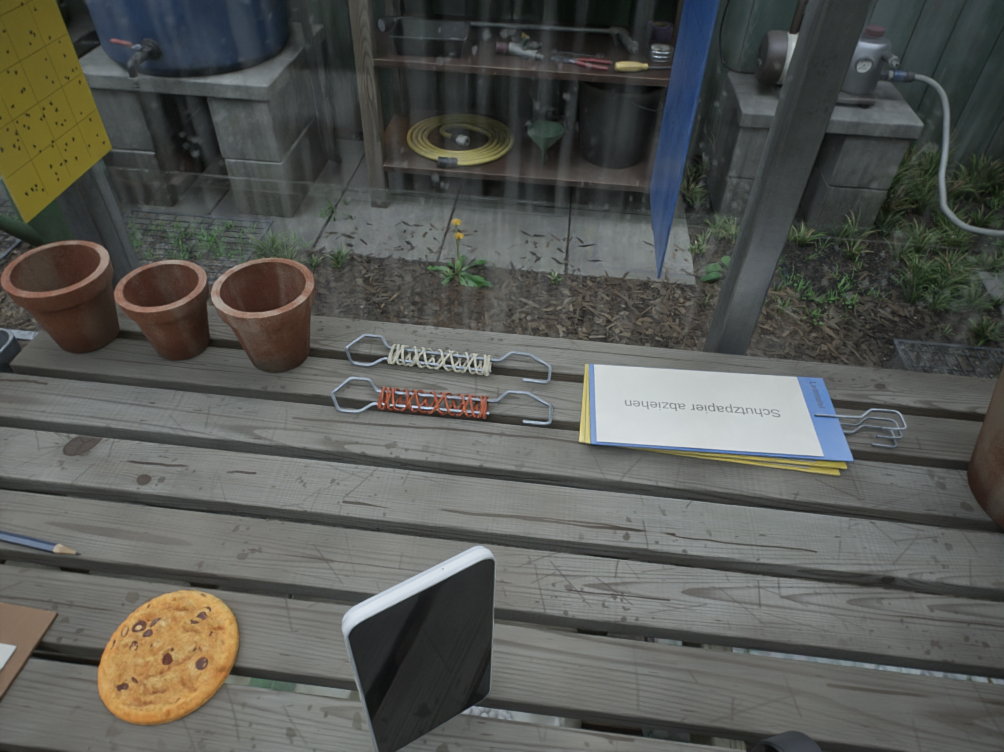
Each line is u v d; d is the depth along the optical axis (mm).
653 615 488
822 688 454
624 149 2263
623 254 2236
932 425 628
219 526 531
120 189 2343
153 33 1944
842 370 679
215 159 2628
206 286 636
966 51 2337
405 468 594
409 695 378
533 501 556
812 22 507
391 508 547
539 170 2299
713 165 2513
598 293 2080
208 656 450
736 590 504
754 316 672
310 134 2430
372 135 2224
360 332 701
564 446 598
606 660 463
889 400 650
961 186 2554
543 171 2295
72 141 450
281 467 574
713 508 556
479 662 401
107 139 484
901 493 571
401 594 312
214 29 1976
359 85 2118
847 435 617
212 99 2086
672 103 395
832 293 2119
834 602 499
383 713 375
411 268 2150
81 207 674
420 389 644
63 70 436
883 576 517
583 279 2137
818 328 1994
